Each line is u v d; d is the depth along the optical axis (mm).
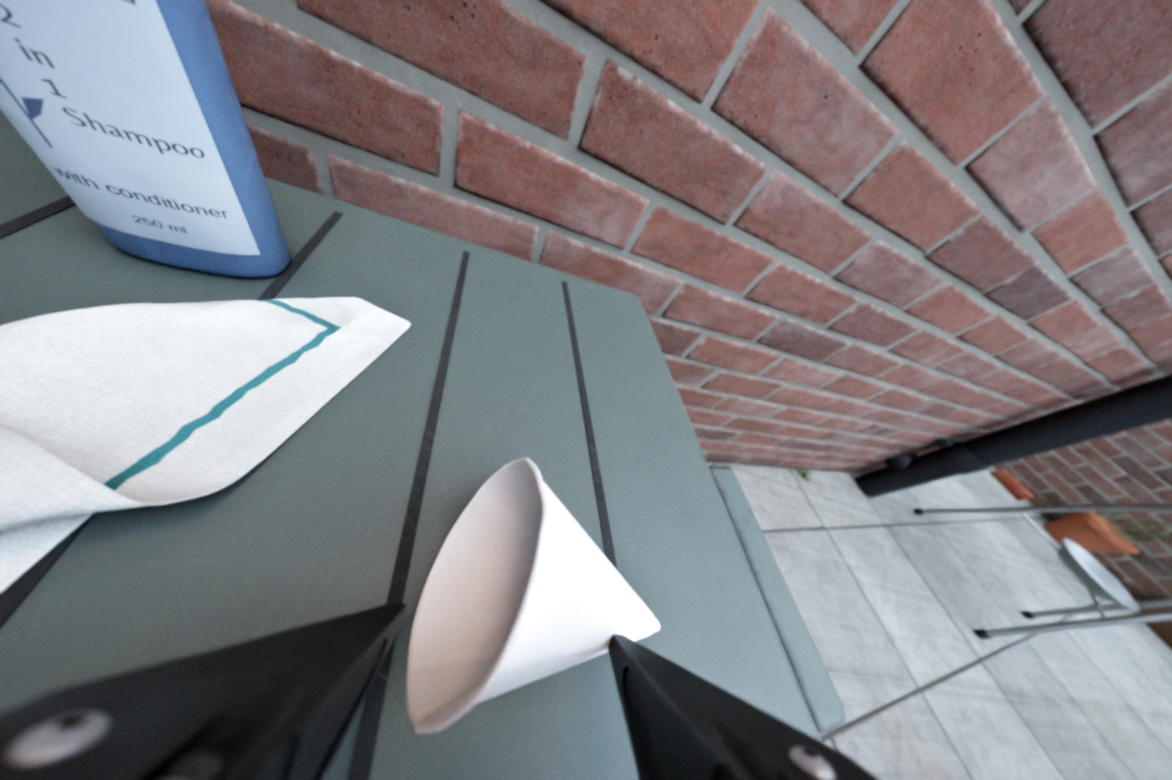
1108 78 290
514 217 339
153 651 78
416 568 110
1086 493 1992
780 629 158
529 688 102
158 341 114
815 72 264
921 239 416
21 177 140
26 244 124
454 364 172
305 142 268
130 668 75
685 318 492
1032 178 362
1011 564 1516
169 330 117
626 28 231
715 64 253
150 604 82
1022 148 333
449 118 265
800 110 285
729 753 50
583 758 97
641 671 74
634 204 338
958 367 720
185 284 139
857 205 366
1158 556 1769
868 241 412
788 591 173
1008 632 1042
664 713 63
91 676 73
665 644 127
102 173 111
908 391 805
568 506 147
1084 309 586
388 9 214
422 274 208
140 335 112
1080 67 280
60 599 77
